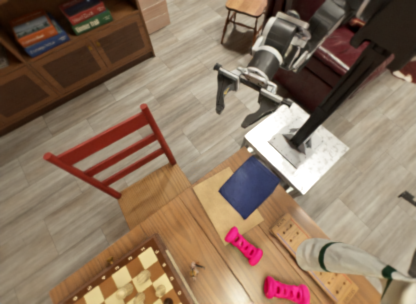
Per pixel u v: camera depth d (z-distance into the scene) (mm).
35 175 1550
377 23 486
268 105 366
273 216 714
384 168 1554
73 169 726
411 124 1703
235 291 628
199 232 695
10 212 1444
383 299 332
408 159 1582
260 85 393
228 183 750
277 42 378
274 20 373
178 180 1070
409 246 1343
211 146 1636
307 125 930
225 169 778
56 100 1721
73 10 1410
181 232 696
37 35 1340
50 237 1378
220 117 1742
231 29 2172
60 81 1623
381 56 544
